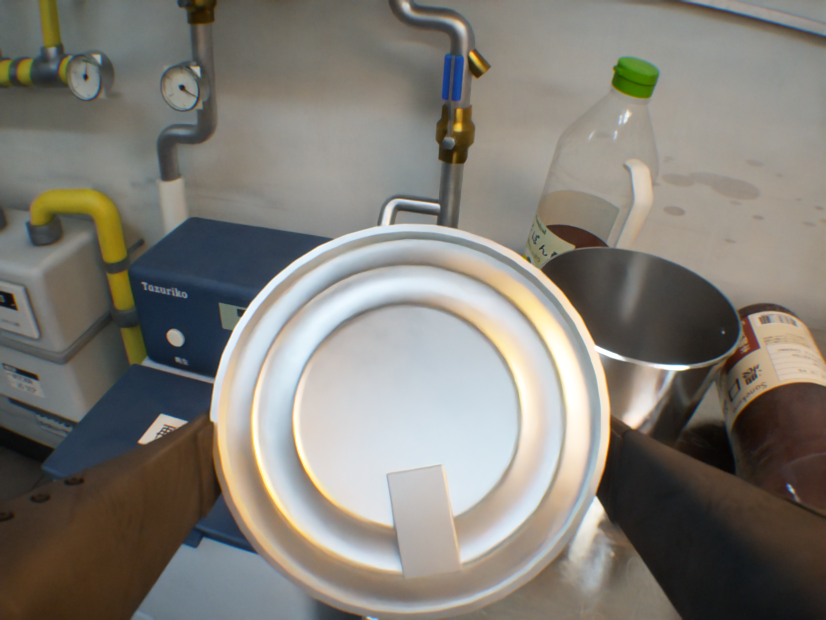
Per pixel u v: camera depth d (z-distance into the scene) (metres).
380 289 0.158
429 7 0.618
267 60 0.769
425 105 0.754
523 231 0.816
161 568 0.111
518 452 0.143
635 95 0.501
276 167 0.855
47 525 0.080
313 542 0.139
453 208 0.735
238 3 0.732
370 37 0.721
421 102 0.753
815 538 0.076
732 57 0.623
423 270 0.158
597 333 0.587
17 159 0.969
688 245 0.764
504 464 0.142
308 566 0.138
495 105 0.732
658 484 0.114
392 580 0.136
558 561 0.441
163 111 0.848
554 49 0.676
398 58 0.728
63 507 0.087
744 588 0.078
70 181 0.965
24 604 0.065
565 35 0.664
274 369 0.154
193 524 0.132
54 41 0.733
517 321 0.153
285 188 0.871
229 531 0.552
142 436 0.644
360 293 0.158
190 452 0.132
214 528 0.553
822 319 0.763
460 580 0.135
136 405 0.684
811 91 0.613
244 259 0.699
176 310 0.690
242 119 0.826
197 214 0.935
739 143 0.674
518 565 0.135
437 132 0.685
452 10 0.615
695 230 0.750
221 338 0.695
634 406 0.434
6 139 0.951
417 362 0.152
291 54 0.757
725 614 0.081
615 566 0.437
